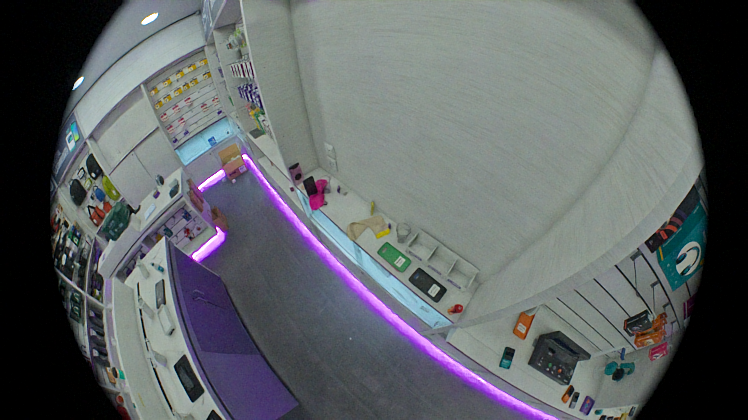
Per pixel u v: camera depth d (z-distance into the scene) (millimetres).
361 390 1074
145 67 673
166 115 1394
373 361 1234
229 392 488
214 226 1820
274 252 1815
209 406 320
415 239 901
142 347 332
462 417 863
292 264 1746
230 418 334
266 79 661
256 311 1414
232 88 1275
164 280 662
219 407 344
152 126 1305
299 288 1600
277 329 1340
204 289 1047
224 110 2135
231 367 679
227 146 2484
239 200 2263
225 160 2486
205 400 333
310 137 1068
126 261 853
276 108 794
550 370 419
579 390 302
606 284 346
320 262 1776
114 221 600
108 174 764
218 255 1729
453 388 1053
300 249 1855
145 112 1093
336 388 1072
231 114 2139
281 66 672
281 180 1734
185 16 682
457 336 631
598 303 389
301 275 1681
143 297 539
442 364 1199
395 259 840
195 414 250
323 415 903
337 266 1758
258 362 981
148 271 662
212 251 1751
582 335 494
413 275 793
